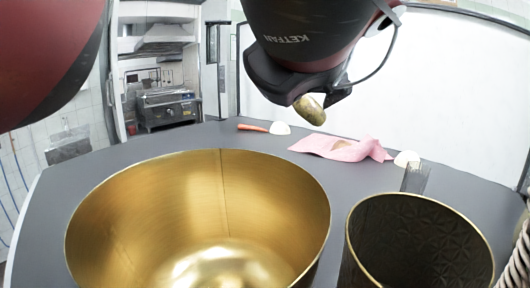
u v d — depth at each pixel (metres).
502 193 0.454
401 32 0.650
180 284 0.234
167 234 0.241
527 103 0.351
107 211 0.154
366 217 0.217
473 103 0.540
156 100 4.200
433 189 0.515
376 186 0.540
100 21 0.095
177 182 0.232
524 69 0.317
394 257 0.239
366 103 0.871
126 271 0.168
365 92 0.858
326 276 0.283
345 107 0.951
